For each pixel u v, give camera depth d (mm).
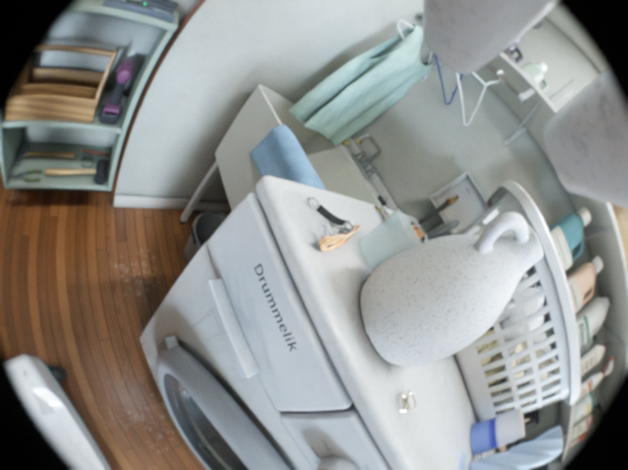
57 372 268
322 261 206
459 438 220
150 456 409
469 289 142
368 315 189
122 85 401
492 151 763
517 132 674
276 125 646
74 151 526
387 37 722
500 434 207
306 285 185
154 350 530
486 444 214
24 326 255
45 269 450
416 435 160
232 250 238
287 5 480
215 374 310
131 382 571
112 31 289
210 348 291
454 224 791
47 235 499
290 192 228
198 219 1004
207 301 284
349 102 777
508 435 193
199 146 908
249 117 731
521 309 283
